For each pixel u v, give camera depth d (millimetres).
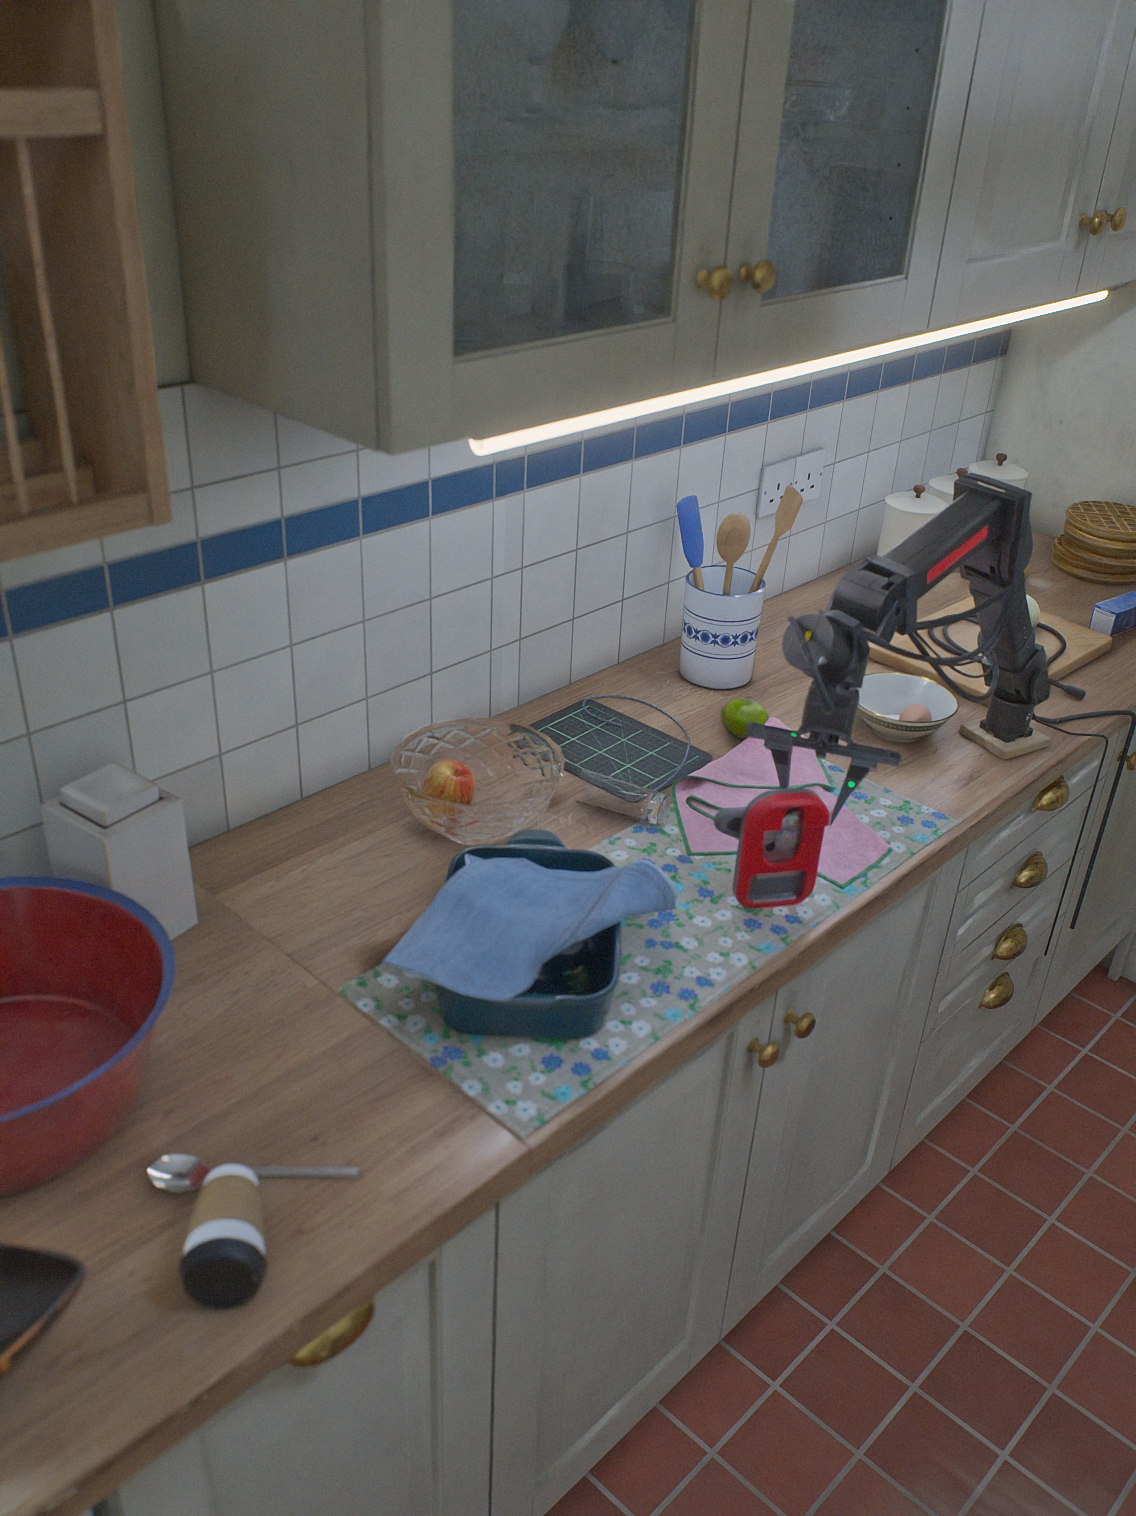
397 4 968
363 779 1696
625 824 1634
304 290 1137
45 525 1032
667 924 1458
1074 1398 1975
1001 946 2096
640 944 1425
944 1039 2085
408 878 1512
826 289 1513
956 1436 1913
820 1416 1931
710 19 1206
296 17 1026
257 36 1066
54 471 1121
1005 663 1750
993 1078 2567
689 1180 1560
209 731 1499
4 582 1250
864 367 2211
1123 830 2398
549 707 1892
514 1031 1270
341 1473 1228
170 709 1447
